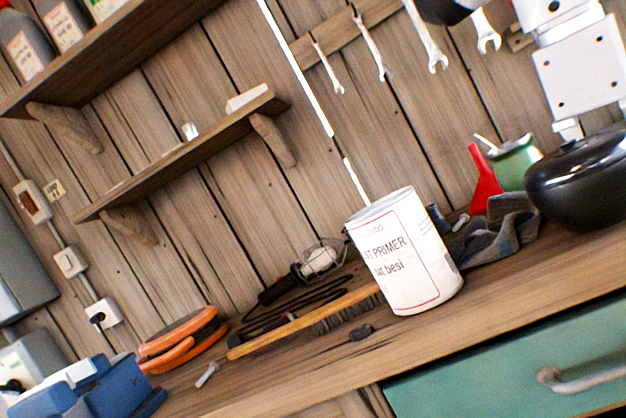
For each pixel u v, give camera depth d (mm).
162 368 993
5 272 1230
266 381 603
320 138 1099
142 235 1197
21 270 1280
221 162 1167
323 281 1068
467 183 1050
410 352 520
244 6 1066
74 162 1259
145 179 1030
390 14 985
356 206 1118
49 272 1364
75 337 1400
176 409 694
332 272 1119
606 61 493
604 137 476
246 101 1007
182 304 1291
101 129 1218
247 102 939
